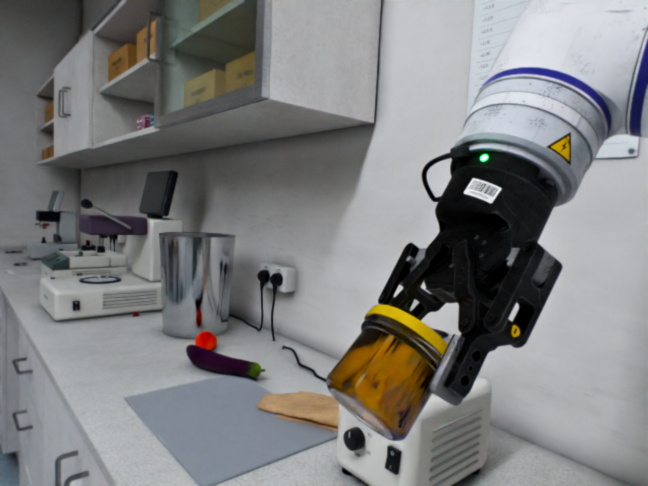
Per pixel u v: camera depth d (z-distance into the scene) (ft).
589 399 2.427
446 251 1.072
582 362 2.451
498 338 0.846
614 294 2.330
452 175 1.113
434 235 3.183
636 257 2.255
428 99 3.210
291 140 4.479
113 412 2.754
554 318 2.562
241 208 5.248
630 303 2.276
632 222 2.266
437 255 1.069
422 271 1.088
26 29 10.432
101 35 6.328
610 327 2.346
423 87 3.242
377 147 3.592
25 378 4.792
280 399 2.921
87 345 3.978
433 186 3.185
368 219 3.677
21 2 10.327
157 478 2.120
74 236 9.531
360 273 3.755
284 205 4.584
